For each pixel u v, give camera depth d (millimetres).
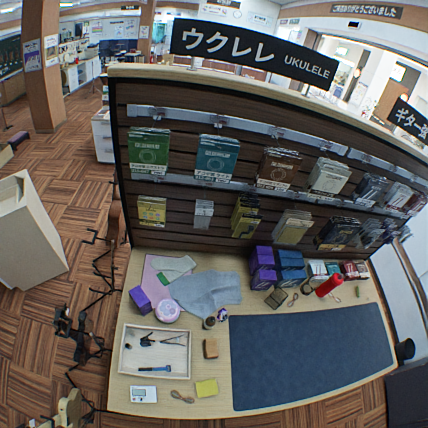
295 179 796
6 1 1896
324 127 627
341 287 1170
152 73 494
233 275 1114
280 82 6041
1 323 1113
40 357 1091
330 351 882
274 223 993
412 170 737
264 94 549
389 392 1164
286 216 786
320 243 892
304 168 756
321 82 537
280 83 6041
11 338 1076
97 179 2521
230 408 664
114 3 7582
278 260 1115
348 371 804
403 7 1183
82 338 912
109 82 500
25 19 1442
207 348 809
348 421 1082
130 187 807
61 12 7011
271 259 1060
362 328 984
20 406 711
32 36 1732
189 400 665
